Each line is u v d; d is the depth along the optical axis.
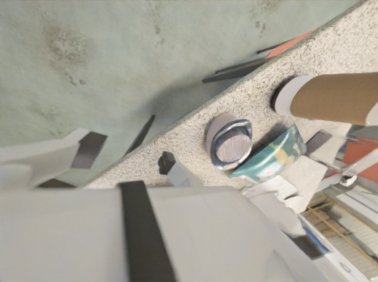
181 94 0.812
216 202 0.052
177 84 0.768
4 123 0.693
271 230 0.058
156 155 0.175
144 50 0.631
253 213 0.066
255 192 0.307
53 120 0.738
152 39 0.611
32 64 0.573
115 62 0.635
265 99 0.157
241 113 0.162
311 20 0.713
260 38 0.712
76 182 1.086
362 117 0.085
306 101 0.115
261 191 0.311
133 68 0.667
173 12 0.569
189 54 0.684
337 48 0.136
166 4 0.549
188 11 0.578
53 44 0.548
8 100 0.634
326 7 0.690
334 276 0.188
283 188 0.333
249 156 0.211
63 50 0.567
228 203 0.058
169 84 0.757
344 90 0.091
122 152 0.996
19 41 0.522
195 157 0.196
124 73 0.672
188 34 0.630
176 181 0.079
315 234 1.942
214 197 0.055
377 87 0.077
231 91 0.142
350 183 1.226
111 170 0.175
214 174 0.240
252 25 0.666
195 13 0.588
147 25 0.577
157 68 0.692
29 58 0.559
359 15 0.120
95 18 0.529
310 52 0.132
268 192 0.327
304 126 0.209
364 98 0.082
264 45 0.740
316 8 0.682
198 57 0.703
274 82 0.145
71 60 0.594
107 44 0.587
